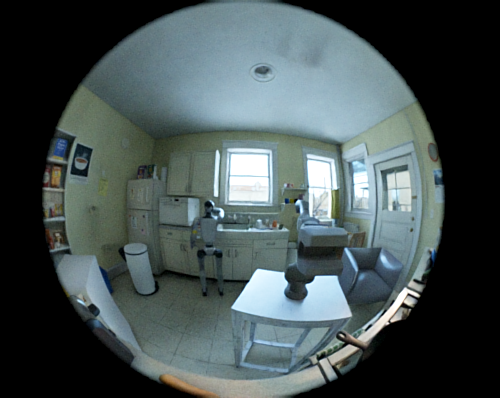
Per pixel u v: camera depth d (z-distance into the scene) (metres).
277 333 0.717
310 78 0.815
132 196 1.532
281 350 0.479
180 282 1.545
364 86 0.500
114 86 0.425
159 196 1.773
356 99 0.801
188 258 1.686
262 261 1.681
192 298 1.238
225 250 1.676
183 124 1.921
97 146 0.770
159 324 0.625
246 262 1.678
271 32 0.303
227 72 0.888
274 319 0.271
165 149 2.288
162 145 2.288
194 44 0.412
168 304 0.996
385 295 0.348
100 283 0.303
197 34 0.287
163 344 0.383
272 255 1.683
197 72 0.827
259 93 1.252
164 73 0.690
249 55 0.640
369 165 1.451
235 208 2.286
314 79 0.809
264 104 1.478
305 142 2.327
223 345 0.573
